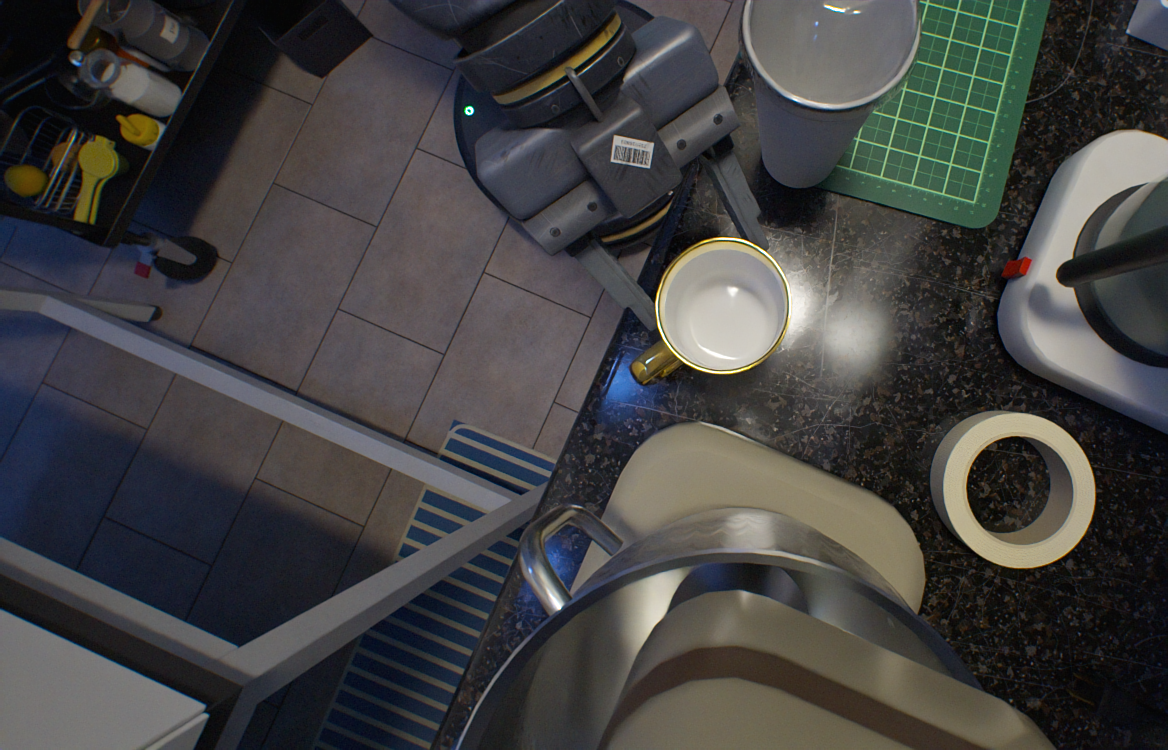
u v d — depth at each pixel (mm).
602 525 242
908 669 113
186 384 1277
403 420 1267
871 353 360
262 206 1314
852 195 367
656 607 290
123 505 1253
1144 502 351
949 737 91
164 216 1313
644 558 179
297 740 1207
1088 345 320
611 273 251
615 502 321
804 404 357
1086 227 323
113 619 449
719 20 1349
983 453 354
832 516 316
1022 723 110
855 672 101
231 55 1348
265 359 1281
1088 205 327
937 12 378
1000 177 367
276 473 1258
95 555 1244
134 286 1298
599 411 358
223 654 460
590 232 242
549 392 1271
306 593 1234
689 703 79
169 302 1294
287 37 1211
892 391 358
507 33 163
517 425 1265
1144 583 346
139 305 1241
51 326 1291
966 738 94
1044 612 345
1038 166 371
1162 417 318
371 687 1210
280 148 1326
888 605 163
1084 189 328
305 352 1282
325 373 1277
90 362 1283
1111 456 354
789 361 360
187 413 1271
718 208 369
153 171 1090
